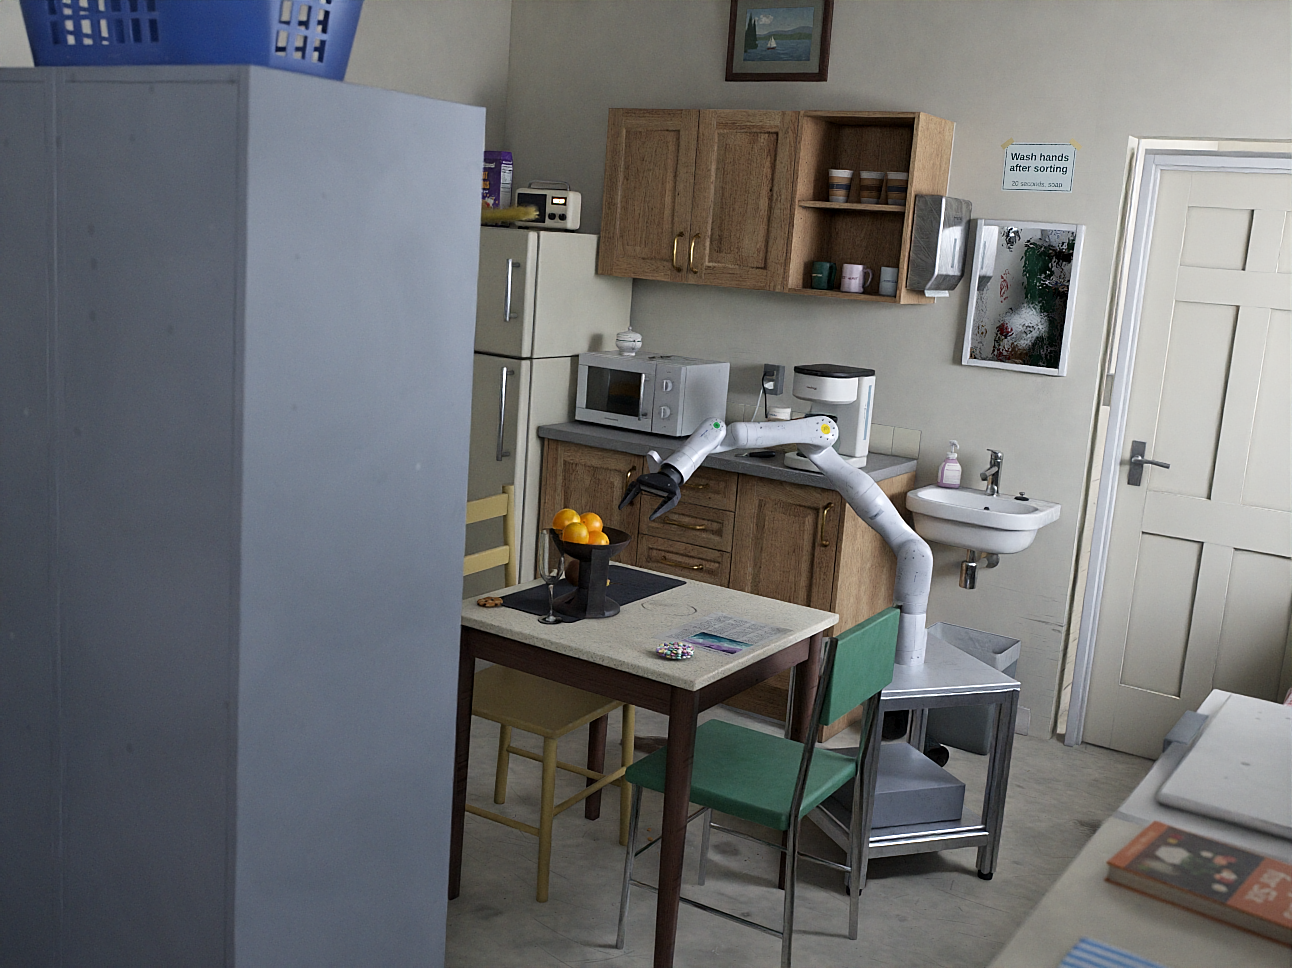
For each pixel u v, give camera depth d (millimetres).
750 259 4713
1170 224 4289
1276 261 4131
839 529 4335
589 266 5052
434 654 1972
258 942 1763
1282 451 4196
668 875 2881
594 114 5385
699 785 2940
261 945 1769
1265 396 4205
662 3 5154
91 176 1712
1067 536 4523
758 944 3160
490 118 5554
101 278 1724
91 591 1814
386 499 1832
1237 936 1481
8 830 2001
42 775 1933
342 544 1775
